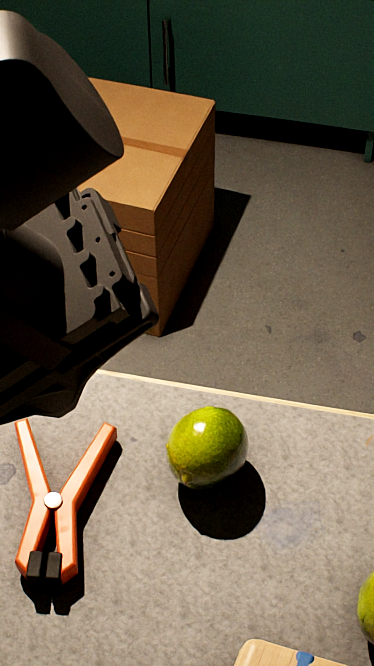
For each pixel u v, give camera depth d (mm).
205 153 1920
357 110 2170
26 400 445
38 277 405
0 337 397
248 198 2220
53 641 624
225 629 630
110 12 2106
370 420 742
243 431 685
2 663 613
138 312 427
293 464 716
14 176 328
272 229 2151
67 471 715
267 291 2026
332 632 626
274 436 733
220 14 2051
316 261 2083
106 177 1737
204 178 1964
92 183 1727
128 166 1755
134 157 1772
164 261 1827
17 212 342
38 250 408
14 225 356
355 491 700
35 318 412
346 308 1993
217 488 704
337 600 642
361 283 2039
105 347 432
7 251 385
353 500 695
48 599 645
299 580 653
